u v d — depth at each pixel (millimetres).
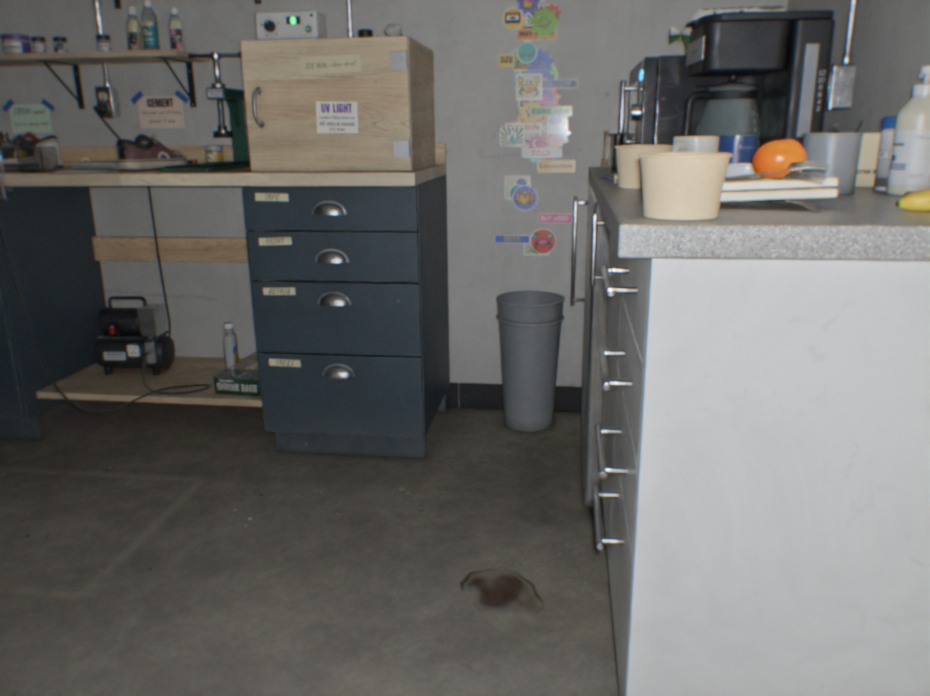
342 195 2171
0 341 2452
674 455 973
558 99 2524
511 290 2725
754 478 967
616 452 1409
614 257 1613
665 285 915
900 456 934
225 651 1535
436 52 2536
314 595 1717
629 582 1080
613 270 1238
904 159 1221
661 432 967
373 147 2151
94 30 2669
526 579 1768
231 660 1508
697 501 986
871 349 903
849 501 959
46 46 2707
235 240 2781
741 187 1059
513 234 2669
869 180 1422
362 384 2324
